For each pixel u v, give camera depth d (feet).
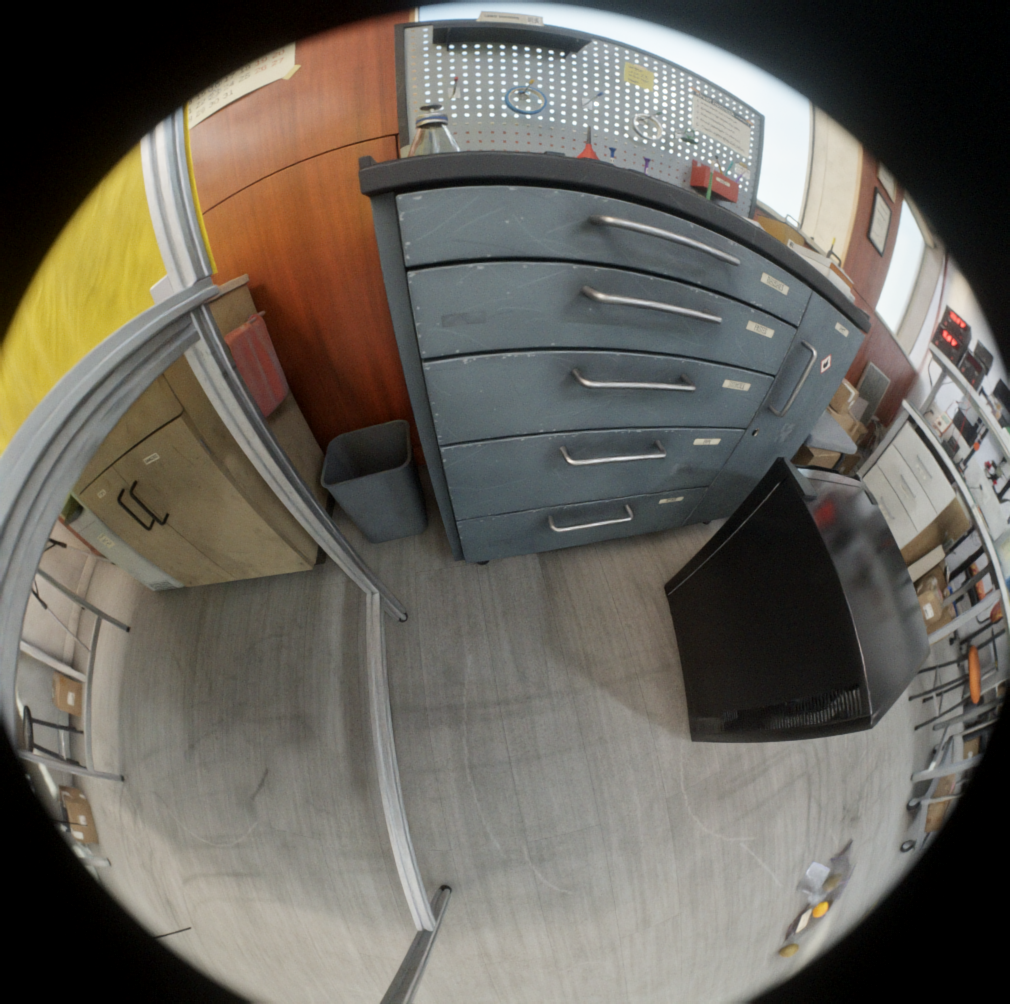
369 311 1.975
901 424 1.423
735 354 1.049
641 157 0.847
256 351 1.412
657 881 1.111
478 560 2.348
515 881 1.278
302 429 2.537
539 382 1.157
